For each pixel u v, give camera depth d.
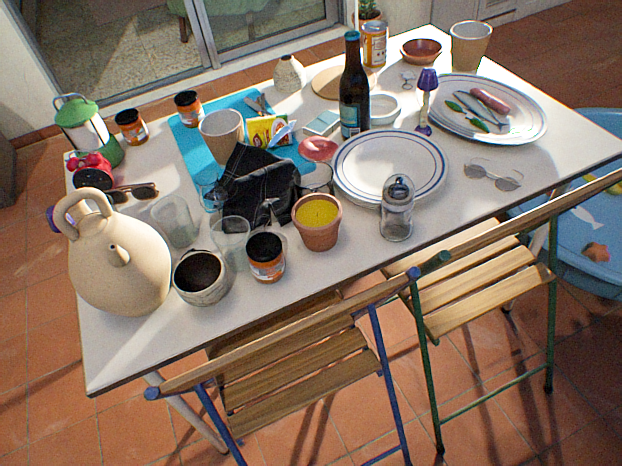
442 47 1.211
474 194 0.881
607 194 1.760
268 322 1.071
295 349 1.017
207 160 1.063
